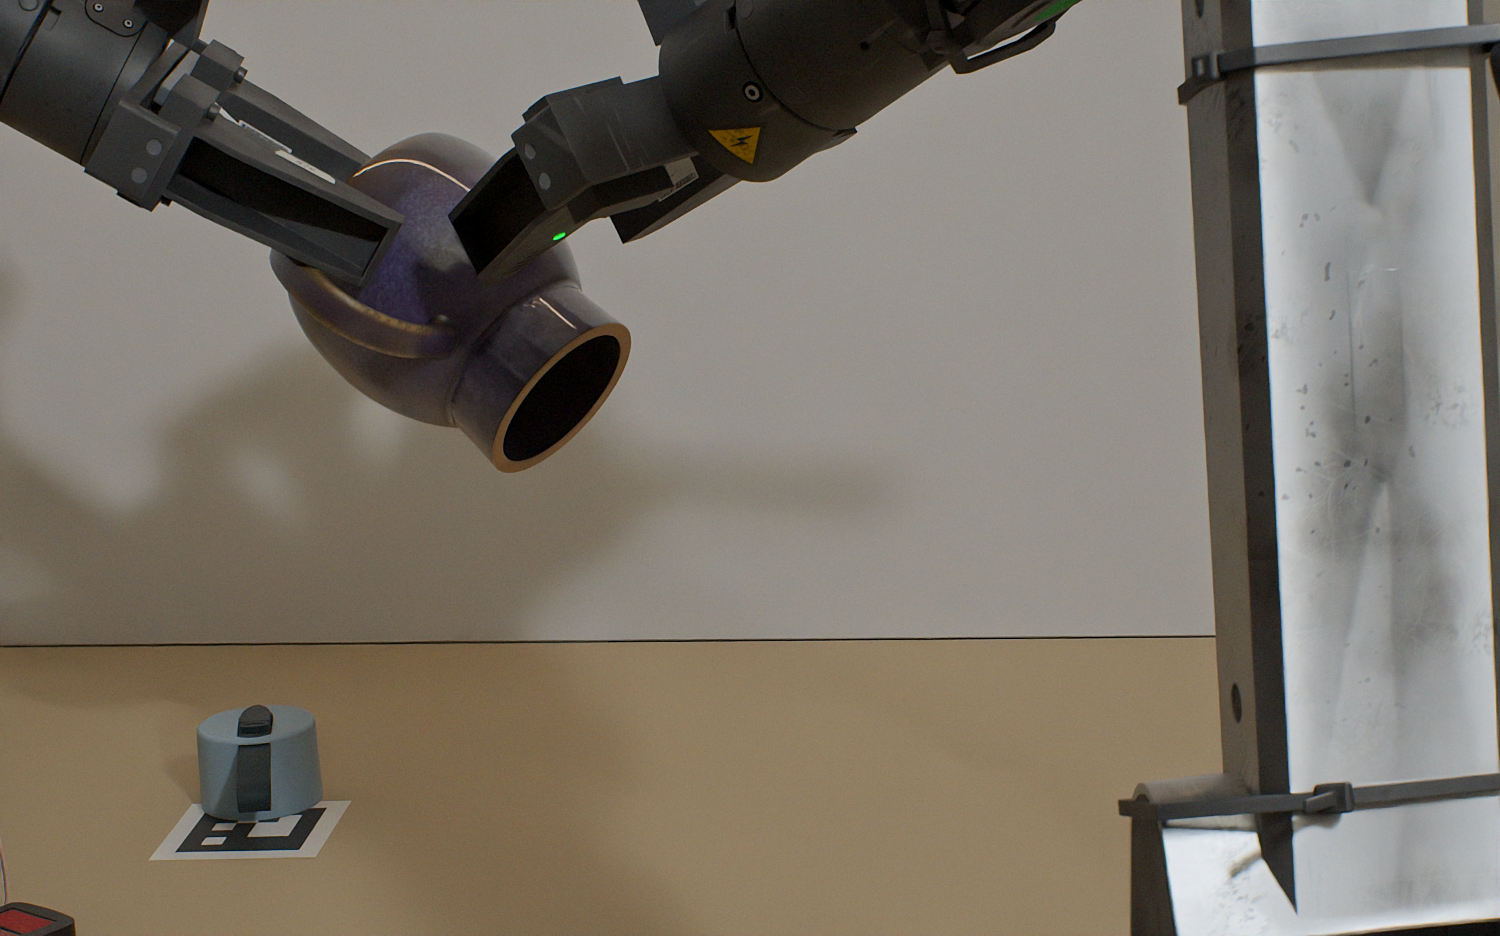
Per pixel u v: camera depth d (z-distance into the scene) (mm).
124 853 1329
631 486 1568
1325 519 644
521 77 1530
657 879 1266
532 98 1532
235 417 1591
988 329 1523
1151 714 1431
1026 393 1527
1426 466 645
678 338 1547
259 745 1352
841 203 1520
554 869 1283
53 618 1630
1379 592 646
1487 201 645
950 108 1502
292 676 1560
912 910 1220
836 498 1553
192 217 1571
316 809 1368
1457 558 648
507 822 1340
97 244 1582
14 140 1576
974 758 1386
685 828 1321
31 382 1603
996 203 1509
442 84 1537
